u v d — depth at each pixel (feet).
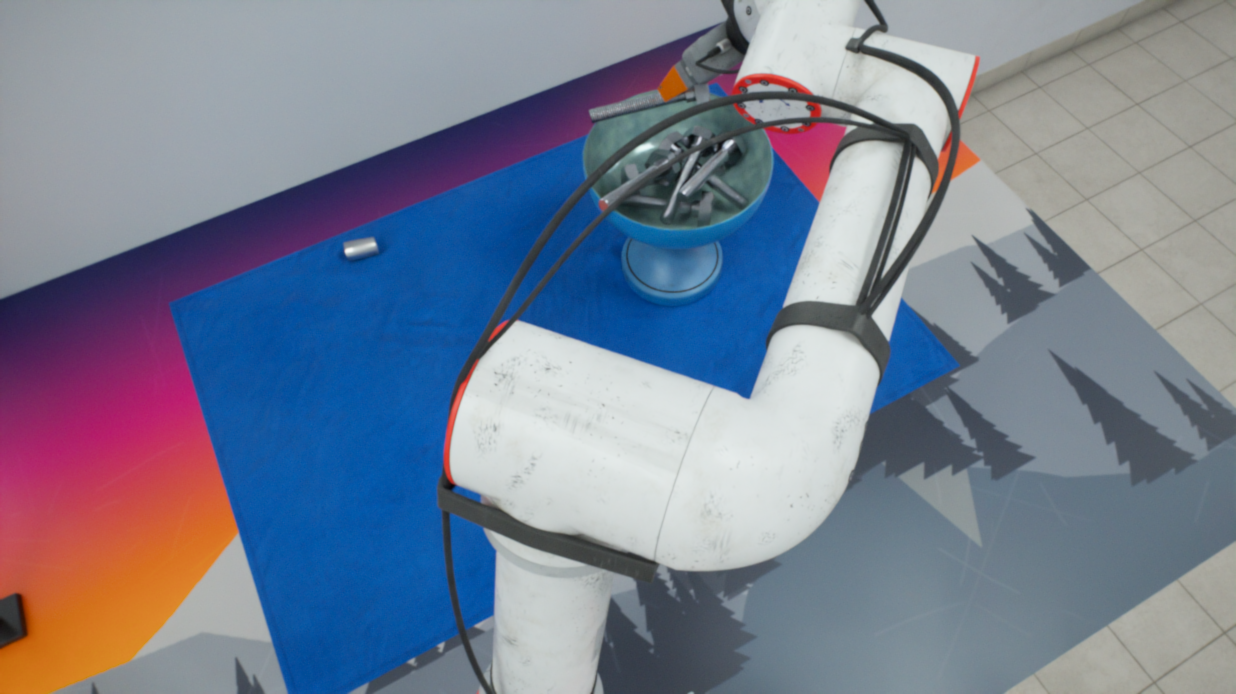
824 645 3.272
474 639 3.308
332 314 4.103
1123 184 7.557
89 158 3.836
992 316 4.030
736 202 3.579
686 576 3.419
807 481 1.551
